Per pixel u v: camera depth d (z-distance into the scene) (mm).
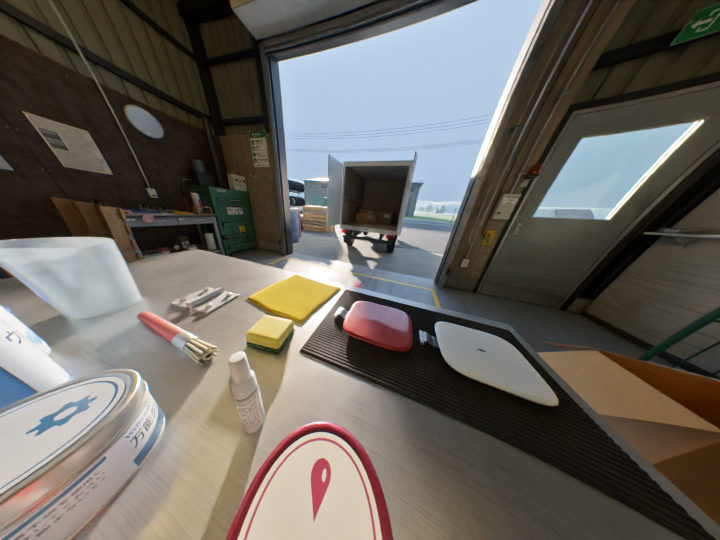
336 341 315
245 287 485
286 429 193
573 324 1847
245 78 2594
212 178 2774
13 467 124
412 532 144
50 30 1802
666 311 1552
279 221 3057
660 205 1611
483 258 2184
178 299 409
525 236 1969
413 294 2196
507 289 2228
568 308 2075
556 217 1830
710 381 759
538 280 2080
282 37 2060
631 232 1709
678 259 1564
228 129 3013
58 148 1805
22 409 150
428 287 2433
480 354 291
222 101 2864
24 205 1725
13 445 132
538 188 1797
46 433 136
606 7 1401
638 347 1613
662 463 662
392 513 150
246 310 387
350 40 2005
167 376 240
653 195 1609
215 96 2857
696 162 1506
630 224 1697
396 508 152
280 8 1789
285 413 206
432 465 177
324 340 315
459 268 2330
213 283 494
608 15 1389
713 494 648
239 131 2966
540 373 290
